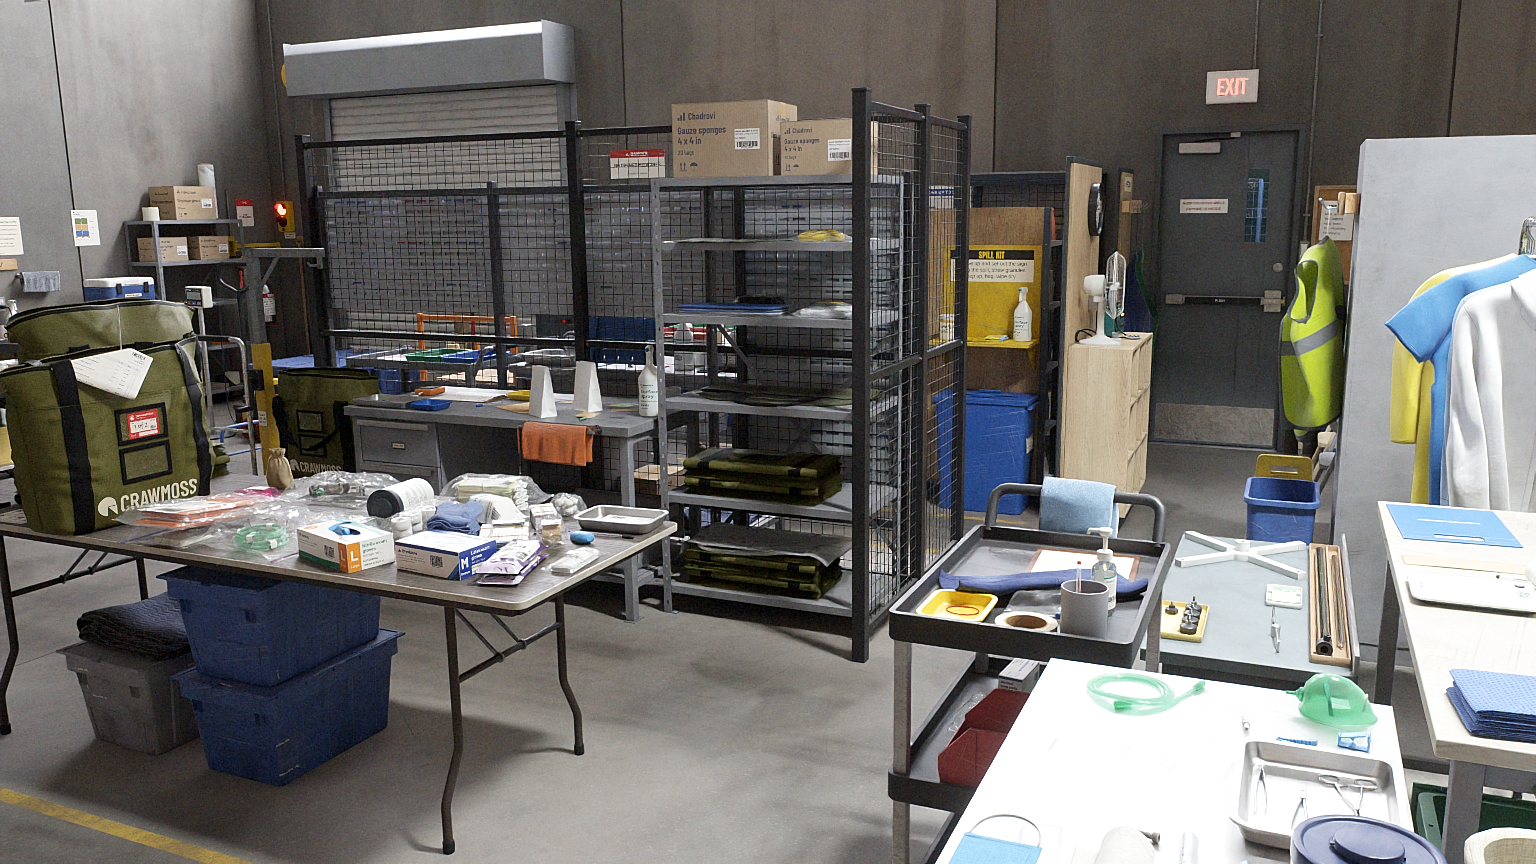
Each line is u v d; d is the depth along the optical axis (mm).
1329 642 2735
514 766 3445
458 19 9757
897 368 4364
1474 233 3792
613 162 9394
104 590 5113
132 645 3487
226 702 3284
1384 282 3924
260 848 3008
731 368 5373
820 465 4502
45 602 4960
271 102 10749
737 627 4581
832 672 4124
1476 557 2507
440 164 10022
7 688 4050
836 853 2960
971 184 7654
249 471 7486
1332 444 5616
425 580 2818
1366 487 4060
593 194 5221
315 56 9888
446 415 4815
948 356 6482
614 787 3313
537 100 9511
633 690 3986
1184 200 7757
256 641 3234
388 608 4844
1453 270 3340
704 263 5057
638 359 5376
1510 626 2094
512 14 9536
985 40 8040
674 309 5157
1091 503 2703
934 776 2316
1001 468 6186
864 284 3947
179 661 3531
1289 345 4345
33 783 3363
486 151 9802
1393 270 3907
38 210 8916
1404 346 3295
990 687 2744
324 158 10610
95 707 3590
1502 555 2519
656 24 9028
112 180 9457
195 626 3316
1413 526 2741
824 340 4894
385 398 5164
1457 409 3039
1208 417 7941
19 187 8770
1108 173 7867
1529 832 1446
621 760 3476
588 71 9343
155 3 9698
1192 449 7855
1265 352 7721
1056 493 2740
